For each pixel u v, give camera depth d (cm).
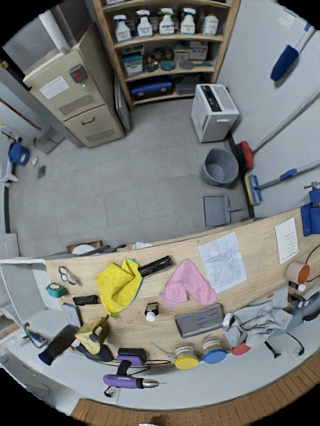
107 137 134.2
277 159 80.7
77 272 46.6
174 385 30.0
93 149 144.0
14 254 124.1
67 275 46.4
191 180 140.2
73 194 140.4
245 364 32.6
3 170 121.7
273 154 83.3
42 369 21.2
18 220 138.9
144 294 45.9
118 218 138.1
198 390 25.2
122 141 144.2
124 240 136.4
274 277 45.6
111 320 45.0
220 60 87.4
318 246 45.5
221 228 112.1
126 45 65.3
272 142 80.3
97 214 138.5
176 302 45.4
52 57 34.9
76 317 42.5
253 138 100.7
